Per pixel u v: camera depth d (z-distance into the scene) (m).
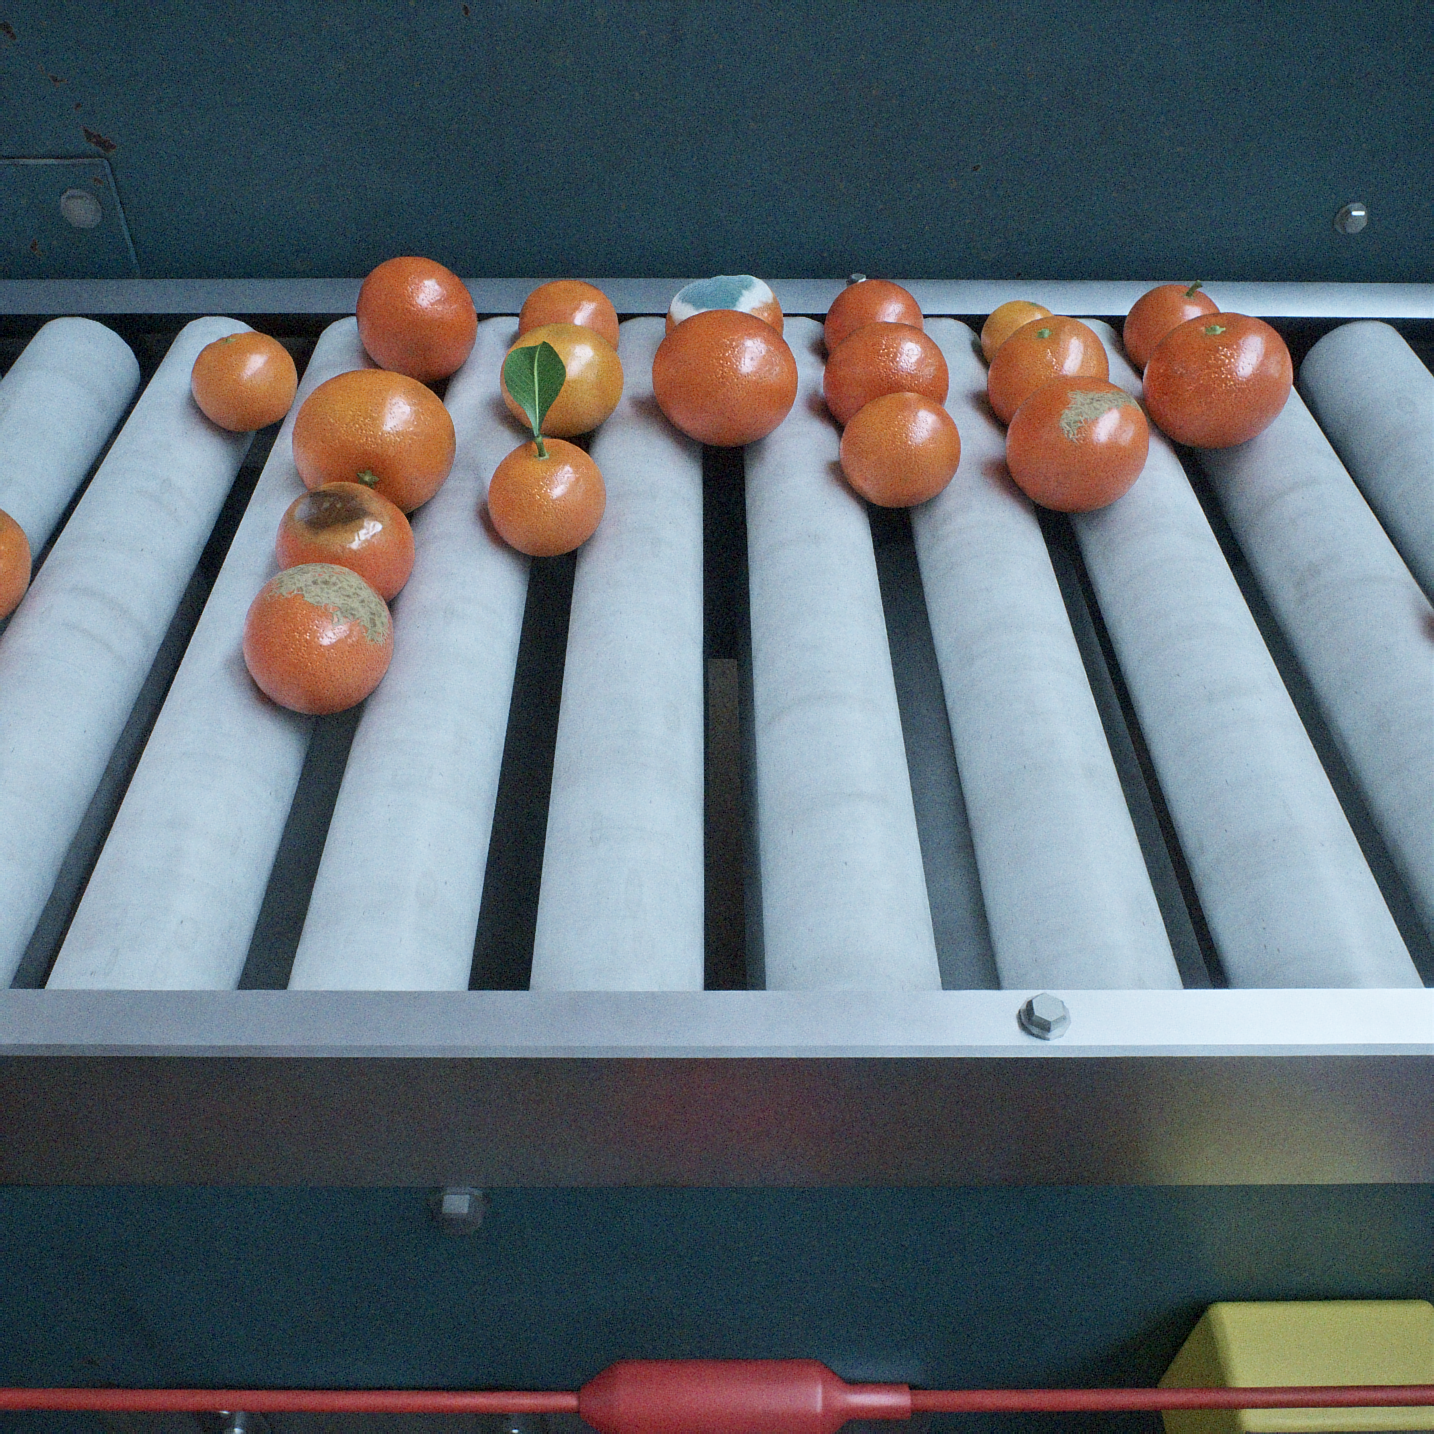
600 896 0.420
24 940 0.447
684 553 0.563
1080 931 0.412
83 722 0.496
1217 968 1.701
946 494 0.590
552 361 0.561
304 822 0.637
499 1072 0.322
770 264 0.728
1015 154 0.687
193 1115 0.336
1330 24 0.643
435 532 0.561
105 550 0.551
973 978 0.573
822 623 0.517
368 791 0.455
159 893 0.421
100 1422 0.475
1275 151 0.685
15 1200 0.370
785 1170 0.356
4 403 0.633
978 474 0.592
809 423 0.622
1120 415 0.553
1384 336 0.687
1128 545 0.567
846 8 0.638
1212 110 0.671
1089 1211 0.375
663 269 0.730
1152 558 0.553
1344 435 0.669
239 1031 0.319
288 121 0.674
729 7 0.638
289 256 0.723
